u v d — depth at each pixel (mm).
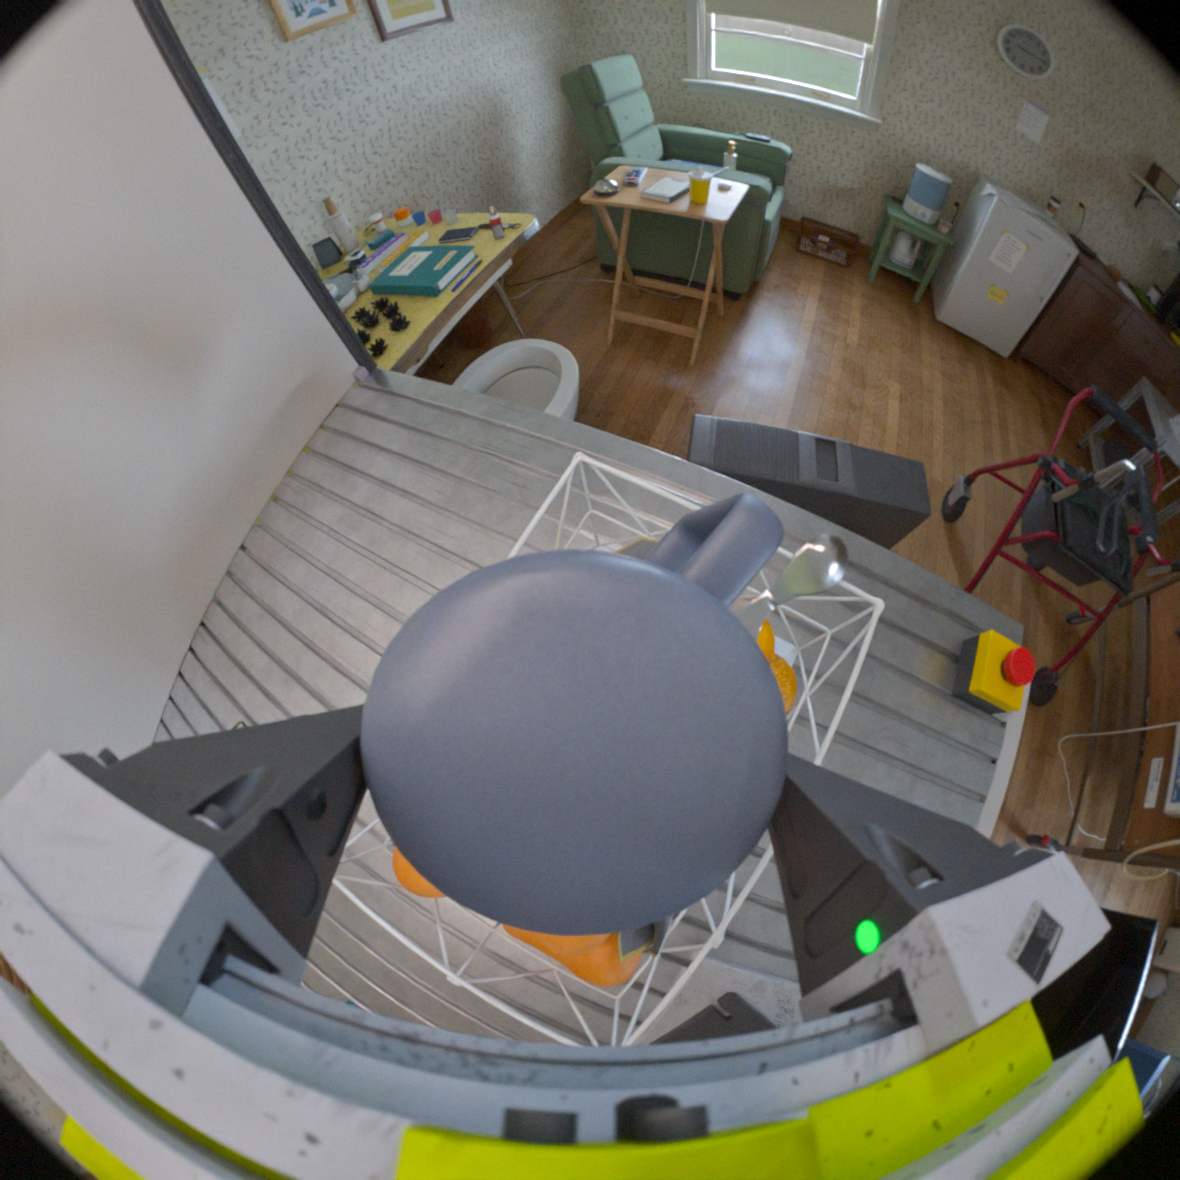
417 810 74
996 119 656
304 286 446
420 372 1788
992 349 1502
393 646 74
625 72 1074
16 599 221
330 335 532
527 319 1839
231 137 217
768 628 332
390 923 370
